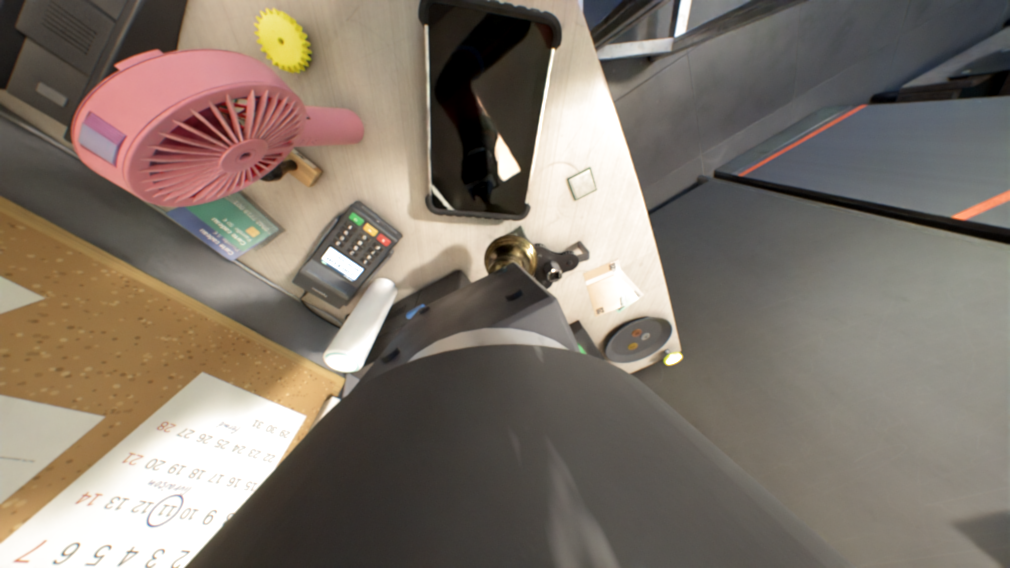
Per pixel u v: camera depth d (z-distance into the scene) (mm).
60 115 185
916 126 645
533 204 337
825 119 872
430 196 282
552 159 303
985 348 333
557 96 262
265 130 128
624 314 490
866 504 309
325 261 313
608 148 300
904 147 627
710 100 891
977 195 467
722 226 806
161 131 85
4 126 219
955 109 611
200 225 270
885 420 347
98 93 73
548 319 58
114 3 169
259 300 364
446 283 363
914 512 284
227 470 238
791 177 790
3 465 146
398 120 263
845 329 448
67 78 177
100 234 247
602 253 395
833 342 447
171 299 267
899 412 344
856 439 353
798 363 458
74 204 239
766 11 439
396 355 70
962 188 490
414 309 333
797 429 399
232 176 136
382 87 243
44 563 142
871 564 278
